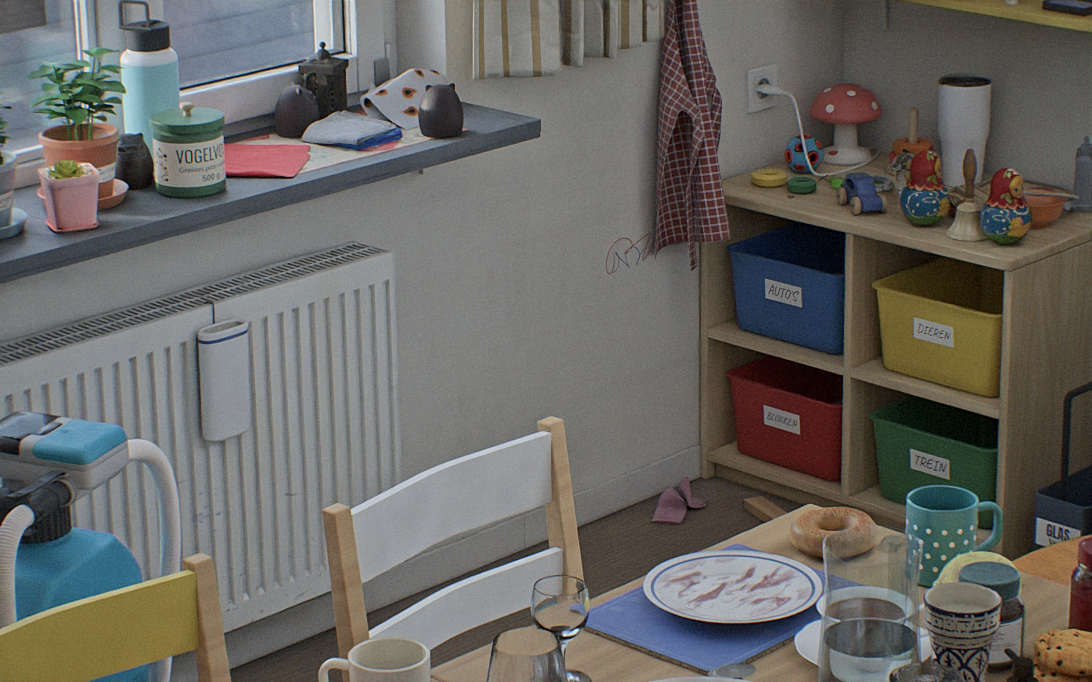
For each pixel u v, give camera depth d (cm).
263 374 447.2
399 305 483.4
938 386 508.2
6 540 329.7
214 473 443.0
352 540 317.4
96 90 422.6
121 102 421.5
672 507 536.1
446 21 477.3
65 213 408.6
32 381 413.0
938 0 513.7
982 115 525.5
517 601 341.8
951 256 493.9
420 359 490.0
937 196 501.2
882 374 515.0
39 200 426.9
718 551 319.1
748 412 543.5
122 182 428.3
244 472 447.7
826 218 512.6
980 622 279.3
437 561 502.9
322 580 465.5
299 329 450.0
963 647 280.4
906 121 551.6
